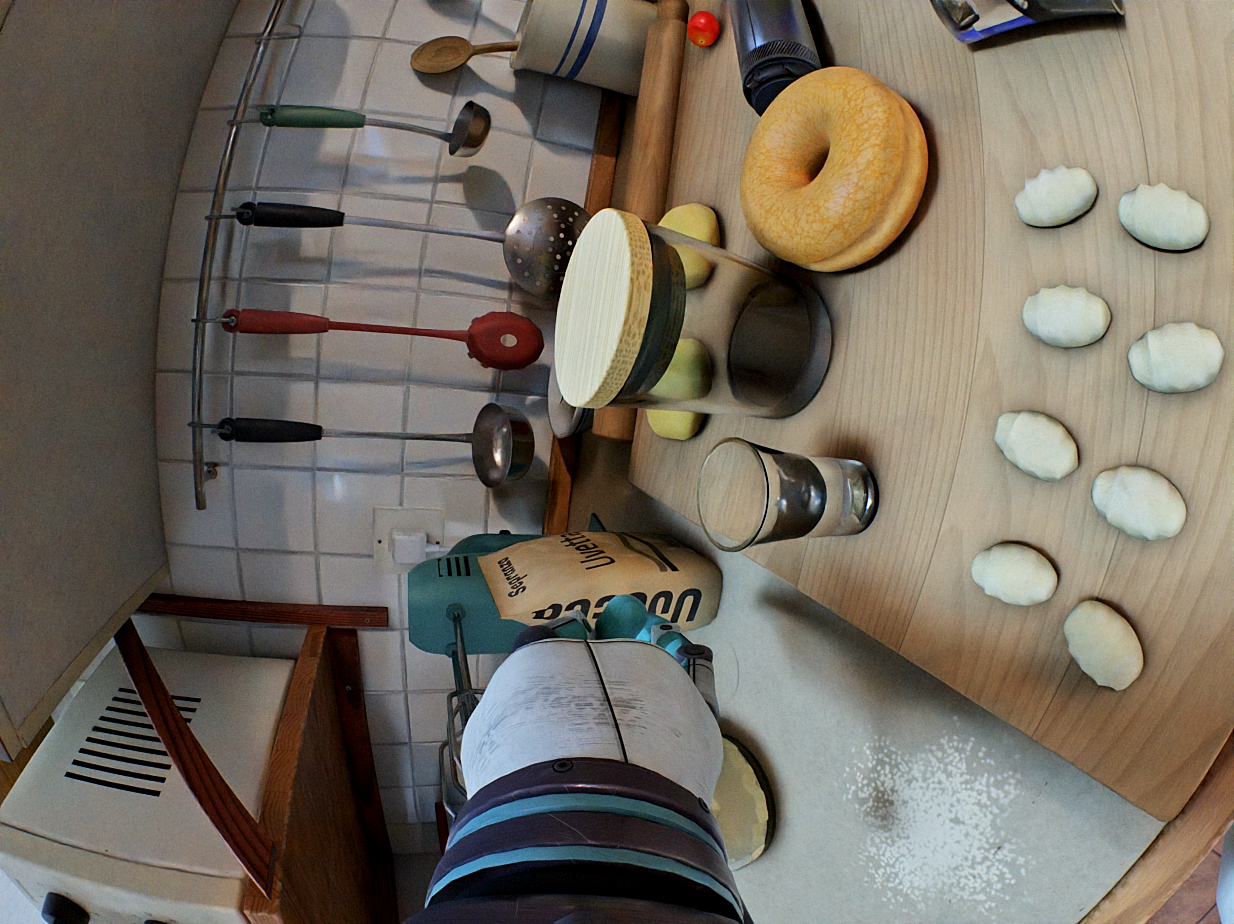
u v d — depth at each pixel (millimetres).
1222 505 52
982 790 119
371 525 501
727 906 60
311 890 242
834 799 185
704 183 288
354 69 363
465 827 72
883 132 121
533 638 131
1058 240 95
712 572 291
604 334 164
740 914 58
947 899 113
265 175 365
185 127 300
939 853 125
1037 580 98
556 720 96
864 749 176
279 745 303
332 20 331
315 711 385
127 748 245
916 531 151
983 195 117
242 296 391
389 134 401
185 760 222
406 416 490
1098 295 85
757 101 181
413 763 593
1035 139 93
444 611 335
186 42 232
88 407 258
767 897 207
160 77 223
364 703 539
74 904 113
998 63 95
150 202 288
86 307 234
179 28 211
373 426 477
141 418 352
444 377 493
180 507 410
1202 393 58
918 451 152
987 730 125
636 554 295
